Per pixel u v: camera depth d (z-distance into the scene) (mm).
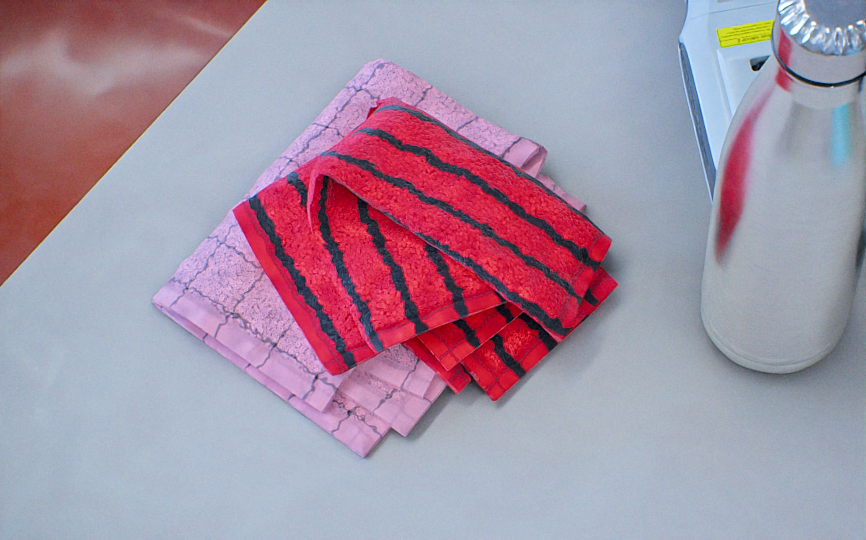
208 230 1129
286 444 1077
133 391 1089
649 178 1142
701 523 1058
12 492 1066
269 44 1179
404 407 1076
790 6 874
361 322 1071
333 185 1088
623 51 1176
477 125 1133
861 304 1110
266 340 1085
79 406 1086
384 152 1088
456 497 1064
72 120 1518
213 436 1079
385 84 1142
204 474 1070
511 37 1180
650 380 1091
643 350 1099
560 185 1140
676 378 1092
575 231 1100
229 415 1083
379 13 1187
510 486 1067
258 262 1097
